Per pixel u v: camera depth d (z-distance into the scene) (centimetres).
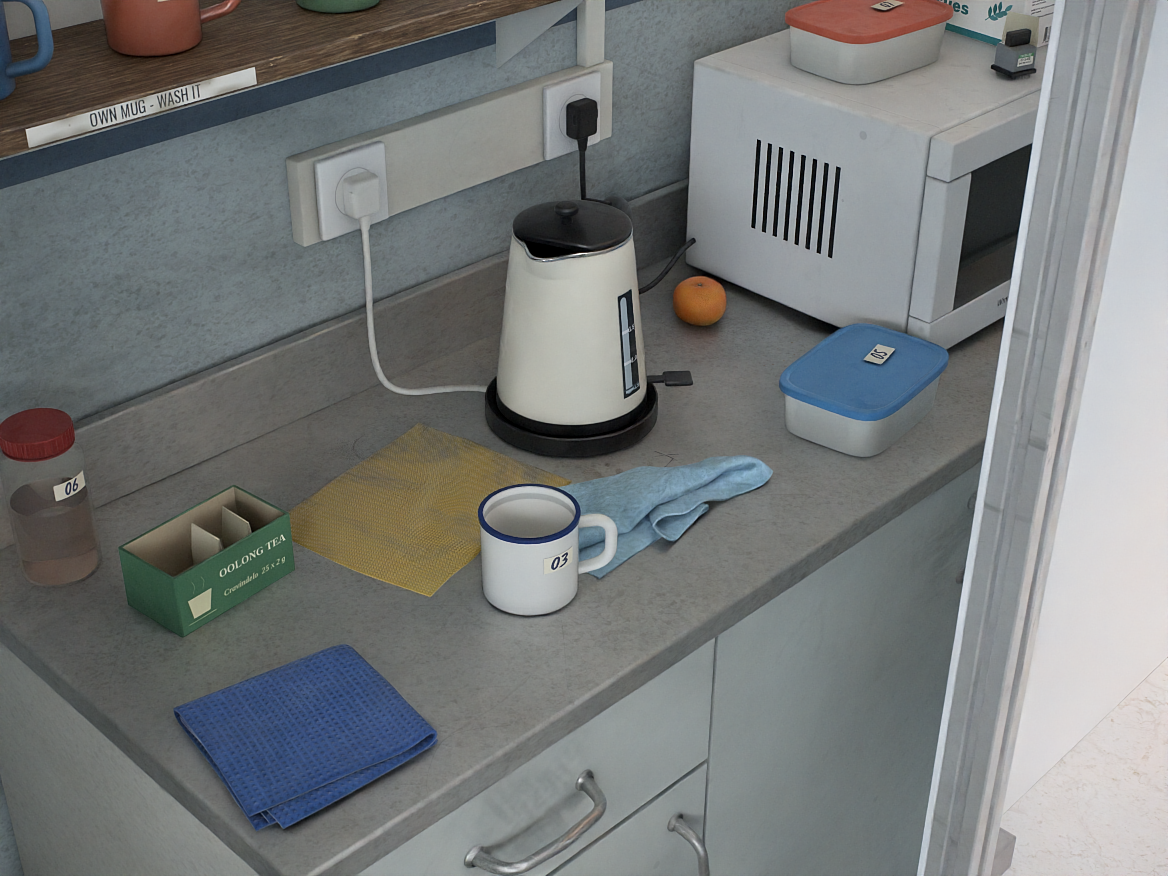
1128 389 128.5
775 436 169.8
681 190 203.0
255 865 121.0
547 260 156.1
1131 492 137.8
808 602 160.1
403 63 167.2
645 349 185.7
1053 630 136.4
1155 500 143.0
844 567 162.7
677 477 158.1
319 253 168.8
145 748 128.9
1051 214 103.6
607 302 160.4
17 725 152.9
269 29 138.5
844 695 173.7
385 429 170.3
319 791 123.6
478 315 185.3
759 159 186.8
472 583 147.7
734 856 169.5
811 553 152.6
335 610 144.1
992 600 120.1
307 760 126.1
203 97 128.8
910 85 181.7
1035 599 119.5
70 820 152.1
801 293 189.8
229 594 143.3
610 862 151.6
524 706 133.5
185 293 158.6
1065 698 145.1
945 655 188.8
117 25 130.8
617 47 189.1
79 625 142.0
